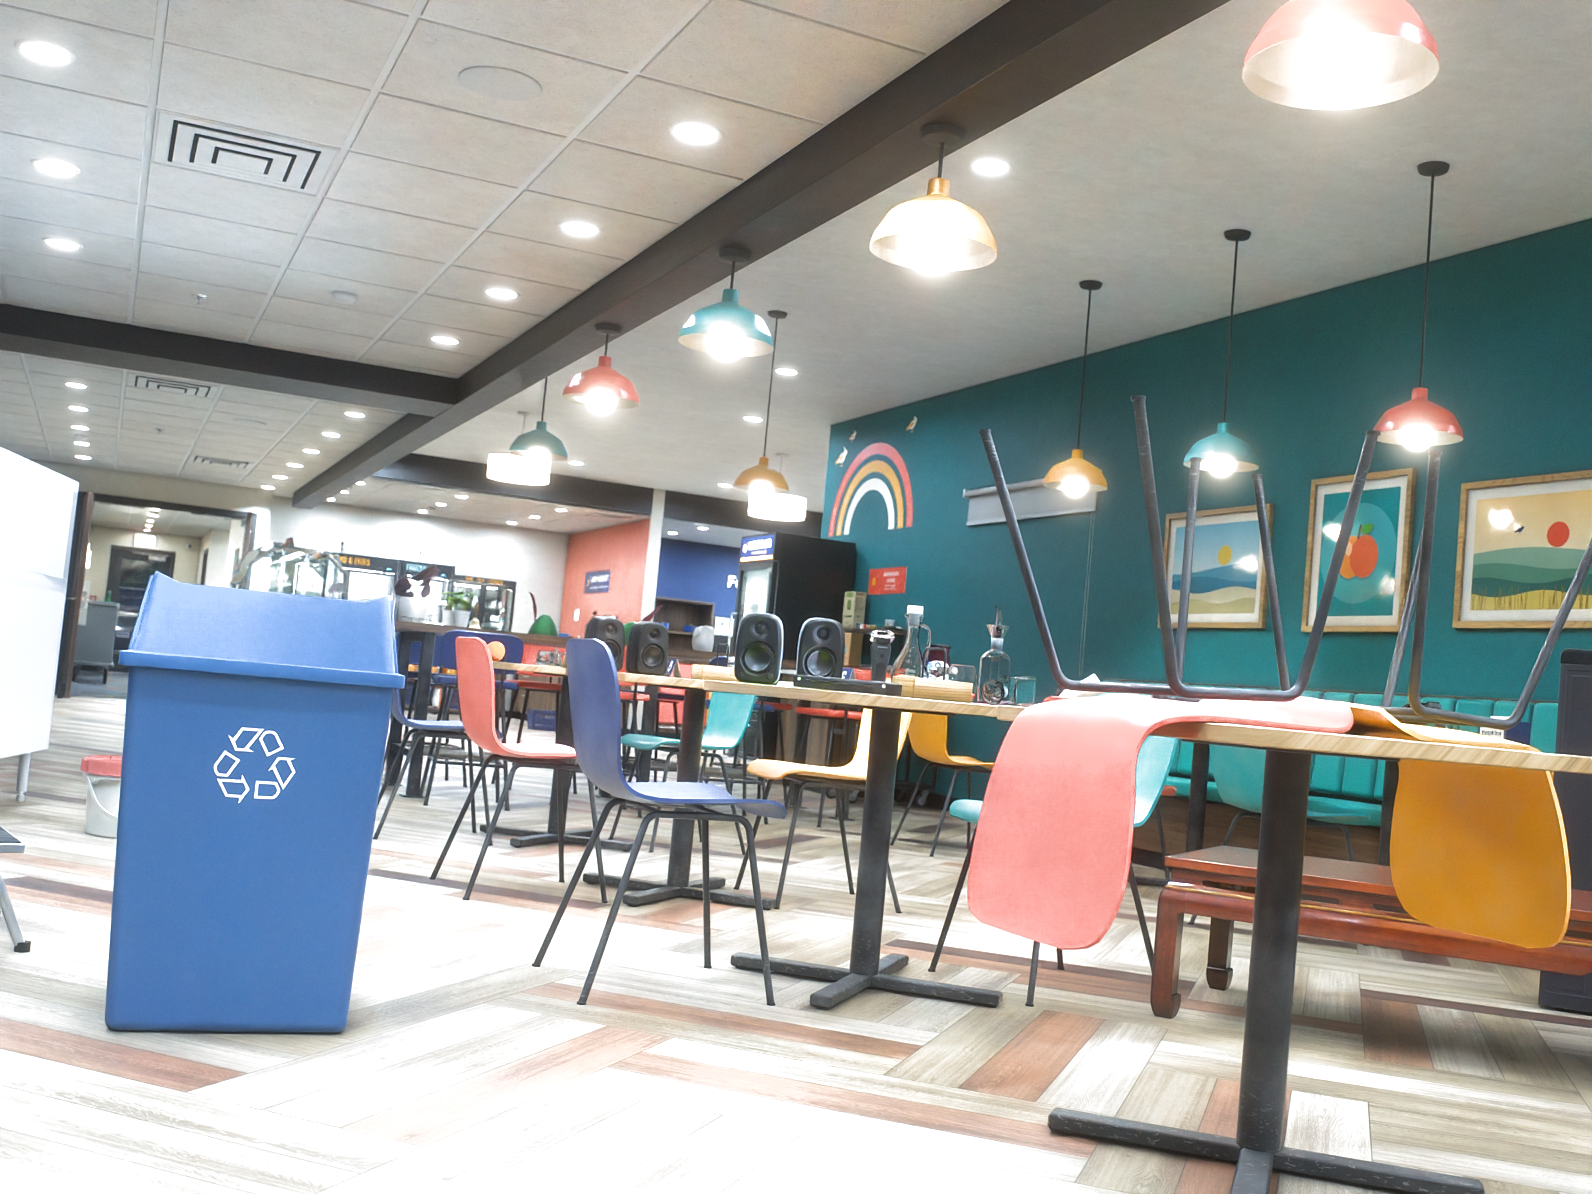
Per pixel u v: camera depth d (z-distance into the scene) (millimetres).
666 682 4804
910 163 4273
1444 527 6905
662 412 13144
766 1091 2779
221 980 2813
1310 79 2835
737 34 3879
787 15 3743
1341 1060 3480
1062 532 9688
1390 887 3569
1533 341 6563
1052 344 9461
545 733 17236
